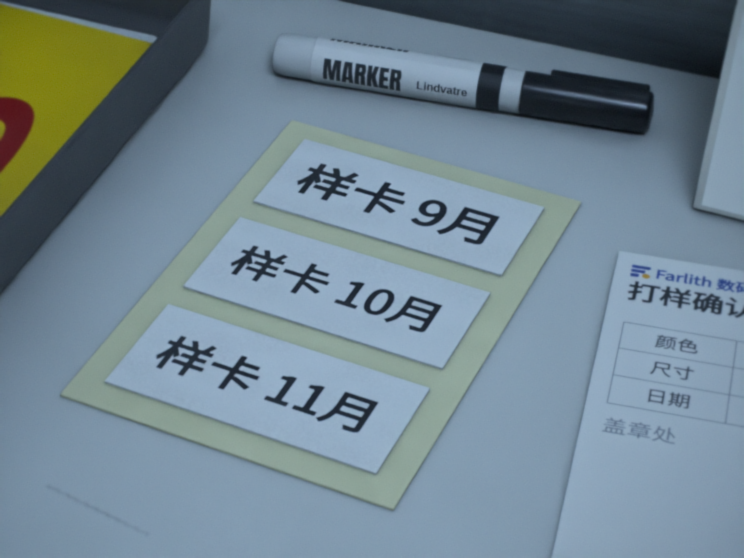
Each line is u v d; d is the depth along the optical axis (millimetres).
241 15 764
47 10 759
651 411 595
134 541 552
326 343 616
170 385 598
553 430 590
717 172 665
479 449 583
